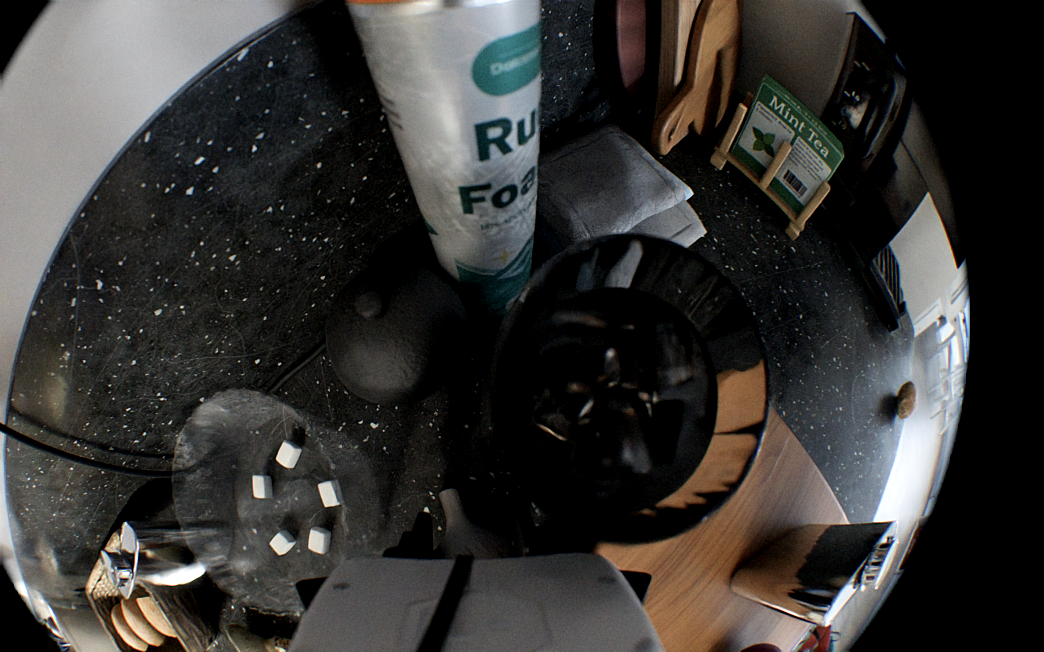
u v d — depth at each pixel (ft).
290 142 0.450
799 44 0.483
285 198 0.520
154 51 0.211
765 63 0.761
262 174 0.455
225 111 0.336
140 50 0.191
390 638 0.198
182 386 0.605
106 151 0.252
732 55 0.675
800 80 0.635
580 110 0.875
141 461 0.611
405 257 0.877
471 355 0.784
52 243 0.236
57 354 0.289
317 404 0.790
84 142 0.207
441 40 0.229
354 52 0.397
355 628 0.208
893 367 0.462
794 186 0.659
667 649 0.361
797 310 0.677
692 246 0.801
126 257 0.349
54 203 0.208
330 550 0.656
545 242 0.785
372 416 0.764
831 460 0.487
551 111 0.801
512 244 0.552
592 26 0.611
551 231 0.782
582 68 0.728
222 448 0.777
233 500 0.720
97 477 0.481
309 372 0.822
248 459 0.759
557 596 0.252
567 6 0.523
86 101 0.169
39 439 0.270
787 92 0.494
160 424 0.608
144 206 0.330
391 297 0.576
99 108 0.197
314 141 0.479
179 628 0.395
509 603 0.250
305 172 0.511
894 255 0.500
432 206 0.475
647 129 0.976
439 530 0.654
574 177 0.768
